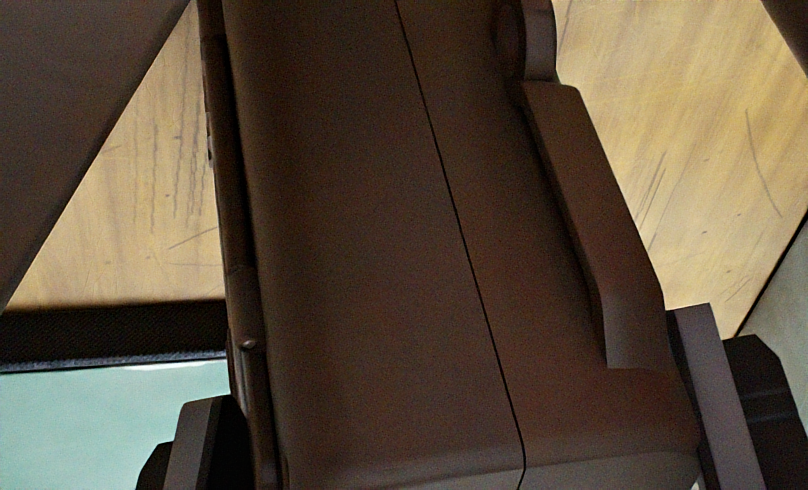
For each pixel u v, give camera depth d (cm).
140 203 27.6
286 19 17.2
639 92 28.0
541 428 12.9
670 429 13.1
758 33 27.1
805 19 20.2
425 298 14.0
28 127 7.3
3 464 32.4
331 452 12.5
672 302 36.1
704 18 26.4
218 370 30.8
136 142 26.0
